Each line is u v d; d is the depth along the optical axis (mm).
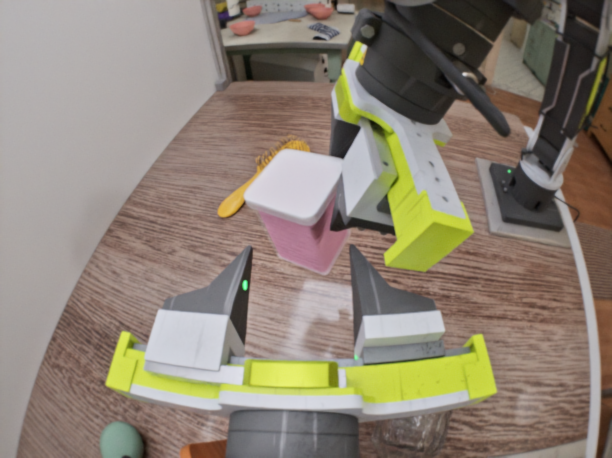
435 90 119
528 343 308
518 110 2197
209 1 597
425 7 93
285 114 679
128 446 230
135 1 405
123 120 492
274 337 363
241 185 538
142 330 373
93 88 394
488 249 411
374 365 121
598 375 241
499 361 303
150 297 407
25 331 303
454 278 389
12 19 180
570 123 258
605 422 605
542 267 376
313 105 696
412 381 111
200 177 564
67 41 300
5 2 151
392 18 88
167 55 561
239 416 94
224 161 587
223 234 471
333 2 2331
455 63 101
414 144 119
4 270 270
